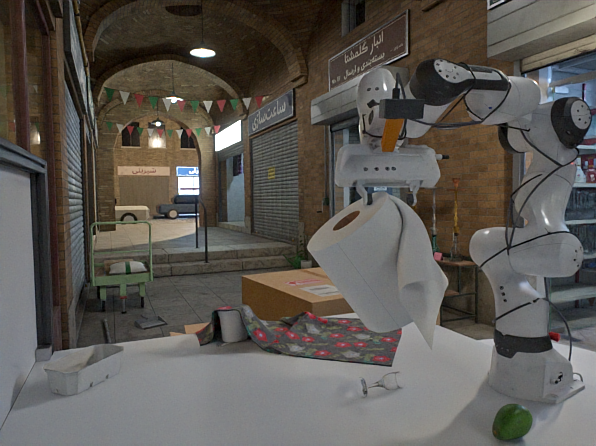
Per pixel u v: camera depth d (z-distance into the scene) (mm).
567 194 1029
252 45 9385
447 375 1120
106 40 8712
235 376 1133
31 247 1257
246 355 1284
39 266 1285
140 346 1377
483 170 3992
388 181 838
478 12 3987
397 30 5044
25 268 1169
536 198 1020
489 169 3928
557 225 963
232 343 1393
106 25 6425
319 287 2114
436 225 4589
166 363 1230
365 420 900
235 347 1355
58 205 2923
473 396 1001
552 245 929
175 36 9392
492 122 1019
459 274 3948
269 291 2160
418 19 4747
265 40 9087
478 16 3988
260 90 9654
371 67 5559
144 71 12038
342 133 6631
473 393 1016
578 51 3103
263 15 7029
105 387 1078
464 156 4199
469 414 918
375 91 884
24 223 1175
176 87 12981
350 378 1110
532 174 1064
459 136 4250
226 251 7507
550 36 3022
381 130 847
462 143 4217
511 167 3714
